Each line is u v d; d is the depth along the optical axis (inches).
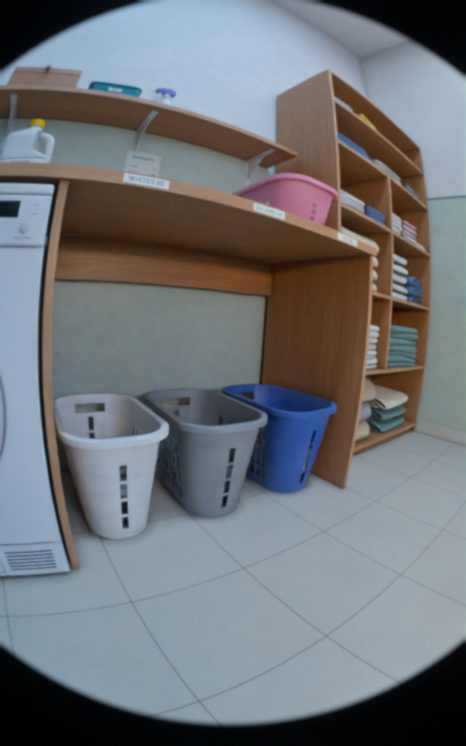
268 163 54.55
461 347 62.49
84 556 26.59
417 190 66.69
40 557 21.54
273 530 35.25
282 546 32.05
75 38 30.45
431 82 53.05
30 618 16.15
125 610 20.52
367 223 53.15
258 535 34.18
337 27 56.51
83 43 31.75
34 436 21.00
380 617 19.58
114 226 35.31
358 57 70.12
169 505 39.44
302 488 46.05
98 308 44.90
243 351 60.01
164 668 14.86
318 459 49.85
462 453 56.15
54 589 20.69
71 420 39.79
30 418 20.73
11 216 17.63
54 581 21.73
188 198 26.09
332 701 11.33
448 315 65.12
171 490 42.43
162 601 22.48
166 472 42.85
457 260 61.55
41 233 19.21
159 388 52.04
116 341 47.14
